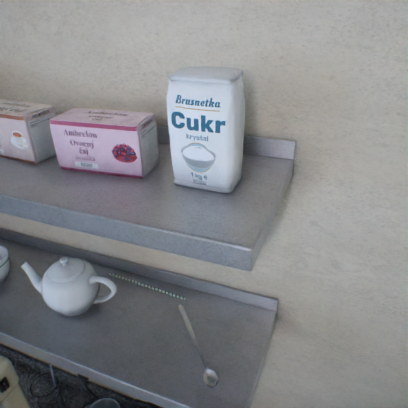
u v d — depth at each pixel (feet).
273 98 1.778
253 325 2.319
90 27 1.953
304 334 2.442
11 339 2.271
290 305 2.365
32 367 4.237
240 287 2.453
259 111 1.833
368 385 2.453
